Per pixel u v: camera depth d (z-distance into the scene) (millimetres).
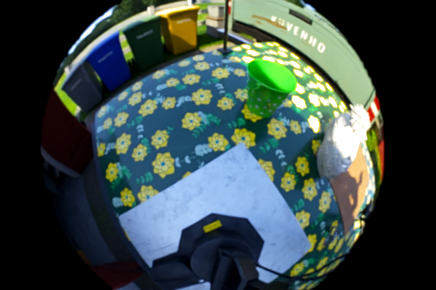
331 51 425
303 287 144
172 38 1502
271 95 302
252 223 293
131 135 394
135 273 476
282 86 364
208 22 1922
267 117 415
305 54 689
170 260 238
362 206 248
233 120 410
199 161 363
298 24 489
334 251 202
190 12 1160
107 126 412
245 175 340
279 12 514
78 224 826
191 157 367
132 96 462
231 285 105
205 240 226
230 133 393
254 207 309
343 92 591
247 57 555
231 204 313
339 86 572
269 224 289
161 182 341
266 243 269
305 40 575
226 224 287
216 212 306
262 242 264
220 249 186
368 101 310
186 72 502
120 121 417
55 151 563
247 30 985
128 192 327
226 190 326
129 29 894
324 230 263
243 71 505
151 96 455
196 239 272
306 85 498
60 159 675
